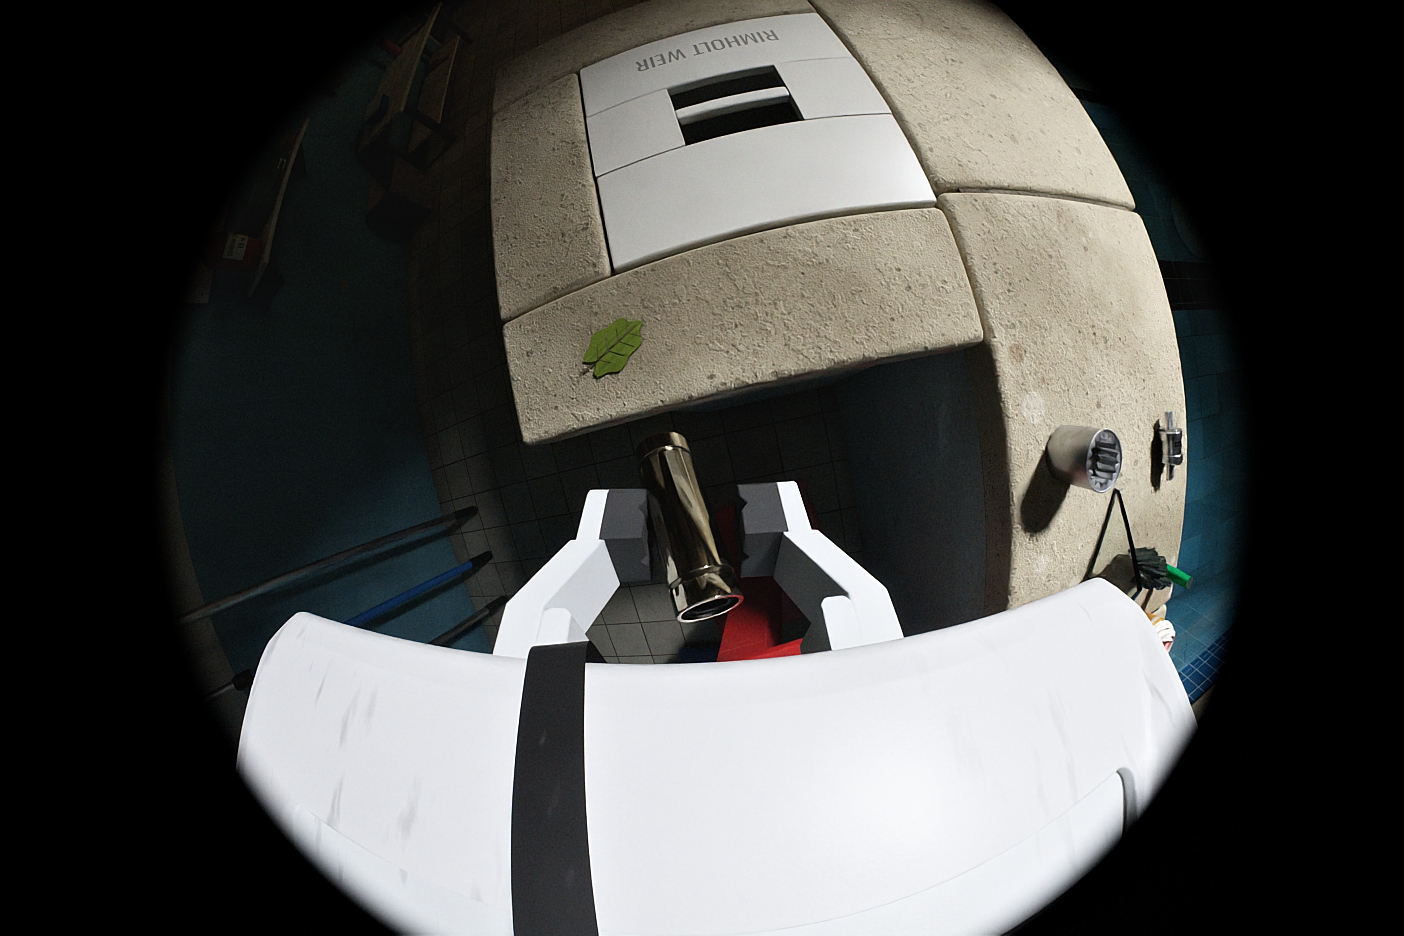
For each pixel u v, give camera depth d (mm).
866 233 213
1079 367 192
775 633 745
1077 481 178
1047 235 178
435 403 1307
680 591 71
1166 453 161
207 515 386
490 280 1176
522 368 277
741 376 247
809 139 206
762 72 204
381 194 980
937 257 206
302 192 587
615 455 1184
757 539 77
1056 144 148
